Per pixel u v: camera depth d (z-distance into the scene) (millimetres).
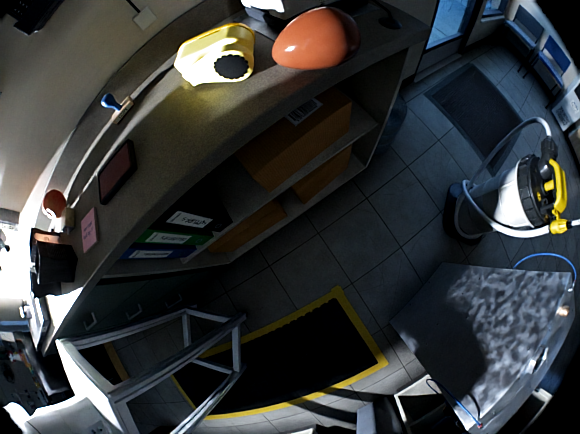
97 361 1098
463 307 471
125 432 199
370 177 1043
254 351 1040
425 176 954
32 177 281
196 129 262
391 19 210
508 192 414
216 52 207
